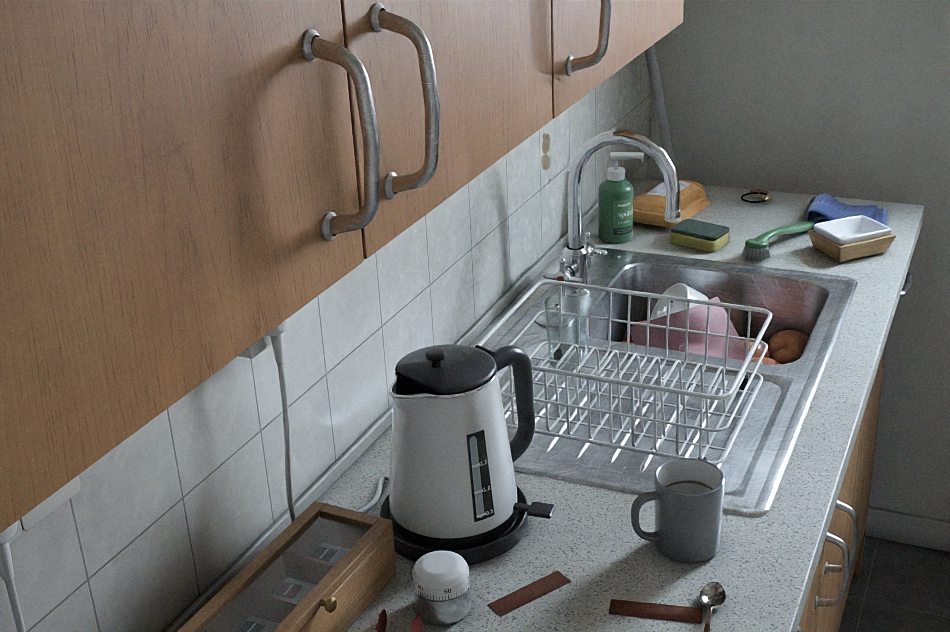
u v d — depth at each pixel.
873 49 2.477
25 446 0.606
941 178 2.526
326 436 1.552
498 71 1.087
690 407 1.721
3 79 0.560
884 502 2.887
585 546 1.424
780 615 1.297
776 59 2.566
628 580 1.362
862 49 2.486
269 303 0.793
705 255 2.223
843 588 1.845
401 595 1.355
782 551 1.399
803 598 1.343
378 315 1.638
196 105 0.694
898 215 2.365
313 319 1.481
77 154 0.611
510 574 1.381
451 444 1.355
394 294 1.674
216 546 1.355
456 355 1.398
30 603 1.092
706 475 1.409
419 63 0.868
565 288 2.029
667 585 1.351
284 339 1.426
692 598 1.329
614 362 1.858
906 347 2.707
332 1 0.813
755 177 2.691
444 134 1.002
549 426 1.690
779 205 2.446
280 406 1.439
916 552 2.862
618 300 2.159
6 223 0.574
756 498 1.495
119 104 0.635
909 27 2.432
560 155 2.215
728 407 1.666
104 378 0.654
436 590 1.283
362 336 1.604
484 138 1.079
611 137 1.941
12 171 0.573
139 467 1.209
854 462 2.196
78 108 0.607
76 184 0.613
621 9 1.388
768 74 2.586
